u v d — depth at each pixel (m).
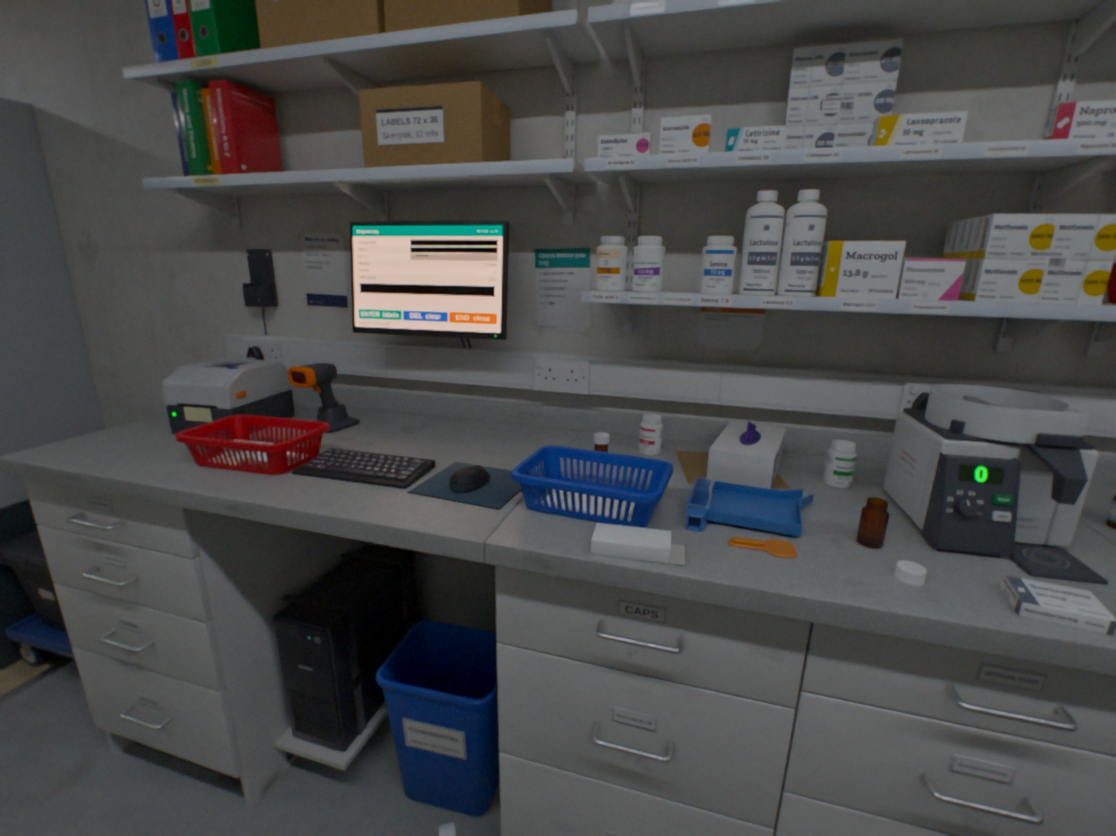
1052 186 0.976
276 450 1.050
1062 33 0.961
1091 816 0.711
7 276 1.686
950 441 0.826
